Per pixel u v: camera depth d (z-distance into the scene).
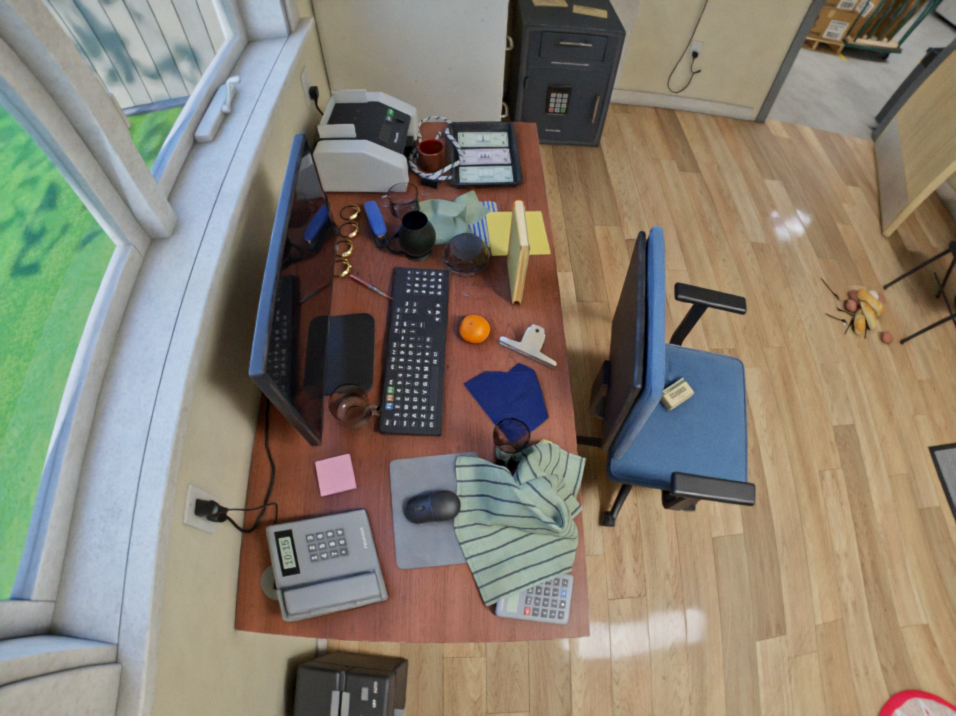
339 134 1.283
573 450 1.083
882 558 1.620
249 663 0.943
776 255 2.306
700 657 1.498
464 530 0.998
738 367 1.499
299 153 0.875
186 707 0.669
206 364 0.871
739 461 1.354
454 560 0.972
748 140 2.733
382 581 0.937
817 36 3.363
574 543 0.990
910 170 2.261
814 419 1.905
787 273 2.256
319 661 1.205
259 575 0.948
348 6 1.352
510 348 1.187
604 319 2.104
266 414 1.101
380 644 1.528
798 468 1.808
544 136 2.554
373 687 1.086
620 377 1.109
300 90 1.330
